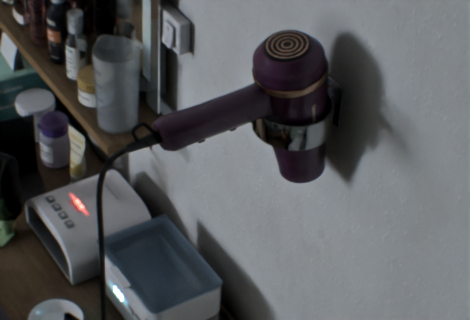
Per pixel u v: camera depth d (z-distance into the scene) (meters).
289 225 1.654
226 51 1.650
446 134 1.273
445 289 1.369
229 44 1.636
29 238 2.012
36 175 2.140
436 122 1.281
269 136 1.392
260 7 1.530
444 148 1.284
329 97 1.422
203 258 1.953
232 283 1.885
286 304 1.742
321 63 1.342
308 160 1.436
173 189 1.969
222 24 1.634
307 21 1.442
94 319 1.873
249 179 1.716
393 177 1.389
